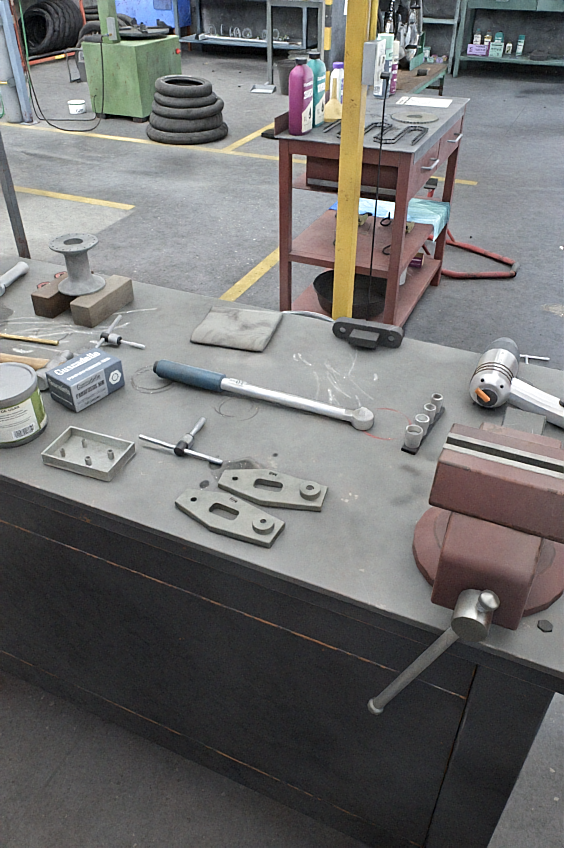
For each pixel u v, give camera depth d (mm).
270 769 1154
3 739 1466
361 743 980
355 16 1921
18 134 5688
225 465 938
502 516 650
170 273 3420
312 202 4290
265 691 1013
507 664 722
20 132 5743
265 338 1195
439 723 870
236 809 1349
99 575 1028
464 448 678
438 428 1007
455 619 639
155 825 1325
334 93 2472
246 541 823
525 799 1364
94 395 1054
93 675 1246
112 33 5581
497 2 7211
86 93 7064
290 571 785
